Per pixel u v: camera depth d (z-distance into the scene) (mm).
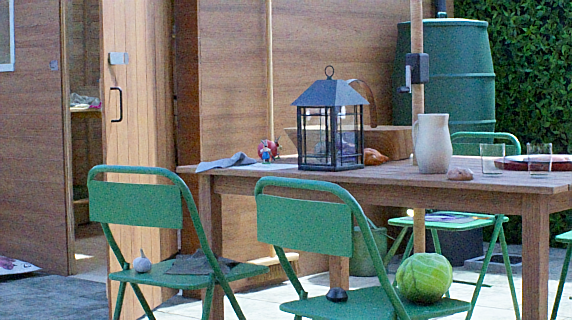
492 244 4278
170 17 5125
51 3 5751
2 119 6102
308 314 2706
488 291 5223
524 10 6503
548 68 6430
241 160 3736
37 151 5911
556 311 3935
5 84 6062
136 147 4685
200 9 5077
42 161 5888
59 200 5816
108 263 4386
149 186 3078
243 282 5363
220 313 3770
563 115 6389
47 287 5529
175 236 5194
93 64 7899
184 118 5162
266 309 4929
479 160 3763
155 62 4925
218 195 3744
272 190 3555
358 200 3335
